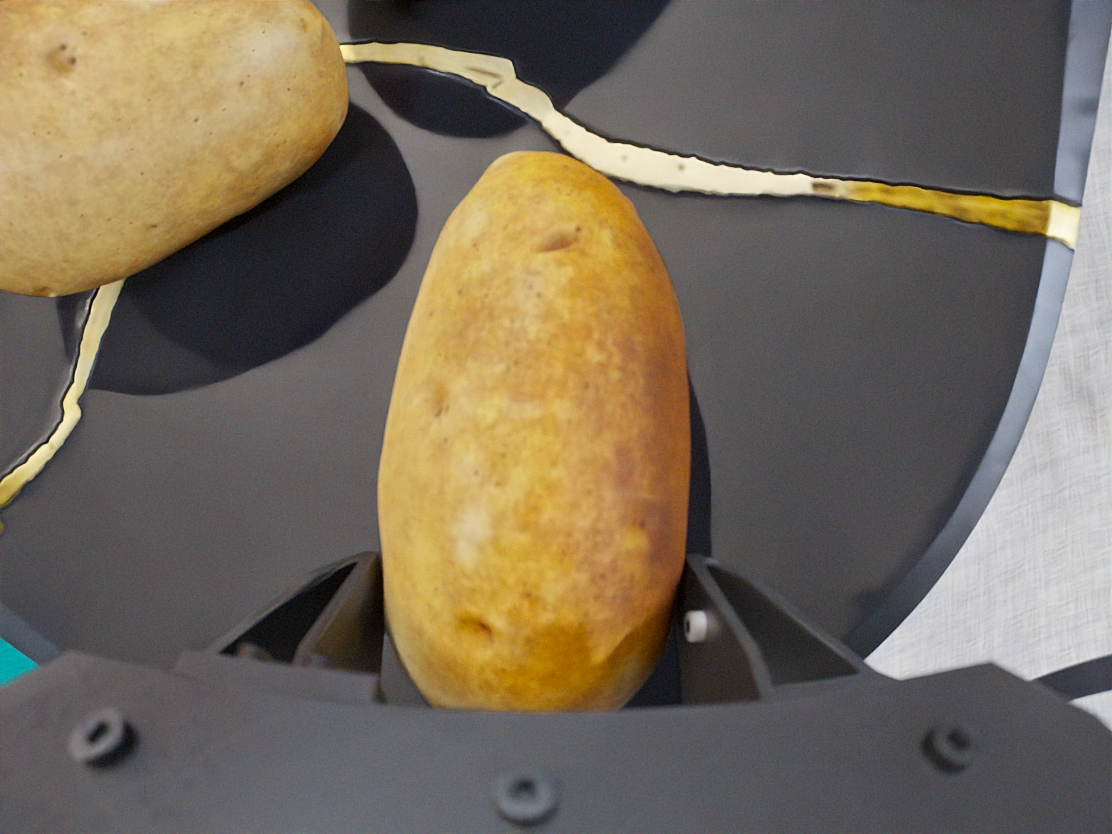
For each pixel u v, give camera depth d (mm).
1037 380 129
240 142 120
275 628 96
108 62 97
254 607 152
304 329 167
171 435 158
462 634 92
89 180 105
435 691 97
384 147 168
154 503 153
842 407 147
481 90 166
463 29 163
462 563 91
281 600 96
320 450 163
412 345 111
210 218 135
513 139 167
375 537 159
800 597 142
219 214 136
